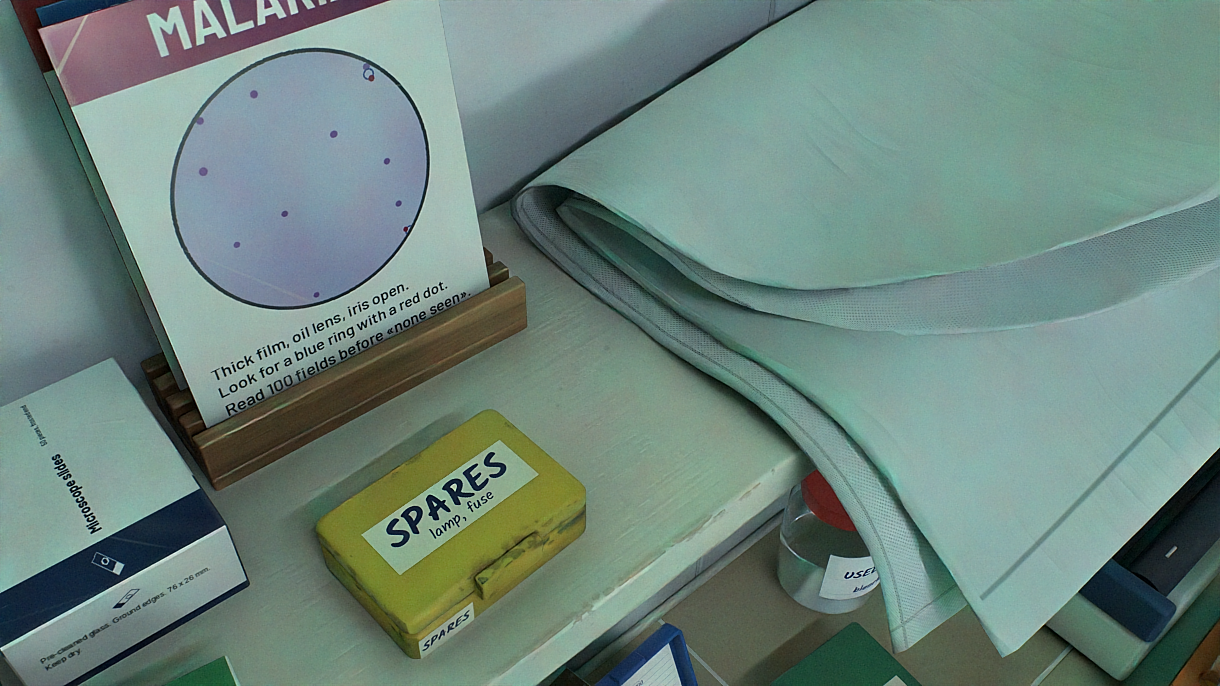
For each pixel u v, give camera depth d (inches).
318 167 12.22
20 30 11.05
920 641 31.06
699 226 14.52
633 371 14.67
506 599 12.12
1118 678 29.72
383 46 12.05
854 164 15.35
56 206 12.36
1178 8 15.61
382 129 12.52
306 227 12.47
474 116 15.95
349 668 11.50
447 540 11.65
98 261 13.11
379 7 11.80
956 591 14.52
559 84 16.78
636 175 14.74
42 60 10.62
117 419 12.39
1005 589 13.88
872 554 13.54
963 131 15.55
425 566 11.43
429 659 11.58
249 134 11.51
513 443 12.65
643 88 18.20
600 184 14.63
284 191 12.08
